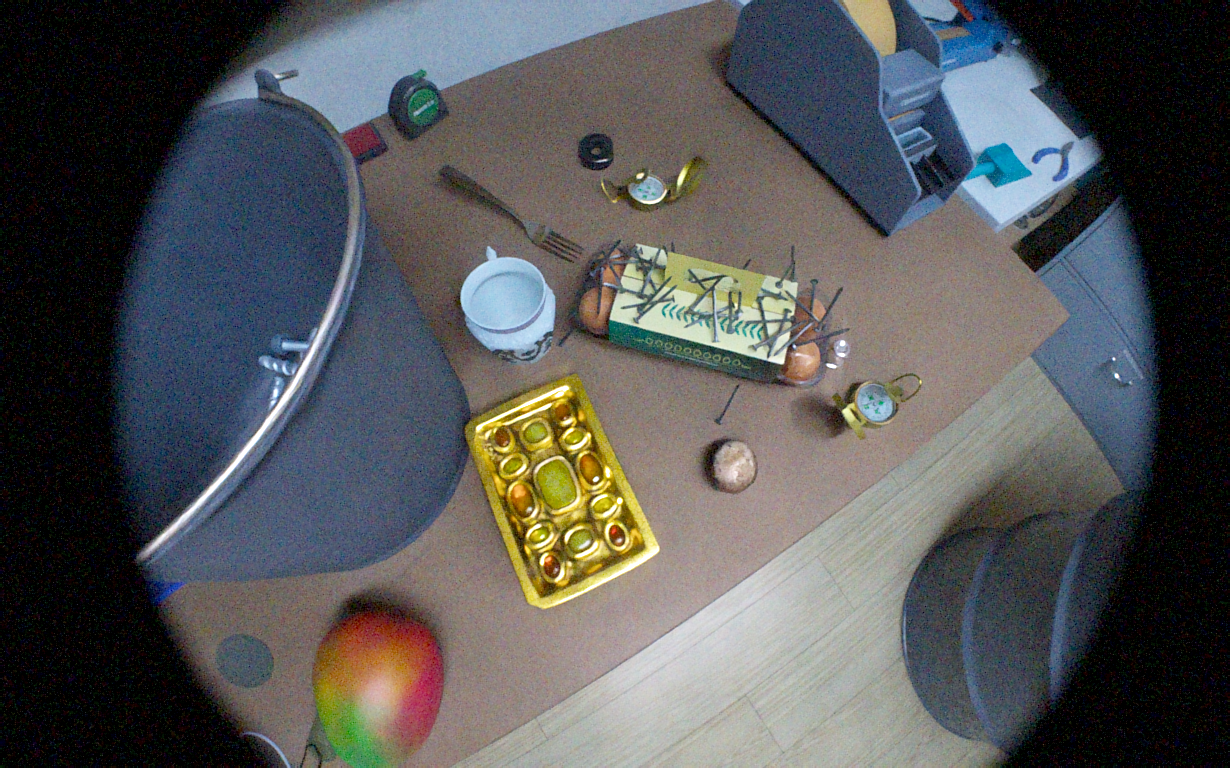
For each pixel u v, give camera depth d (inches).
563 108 23.96
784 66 20.49
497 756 42.01
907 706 44.03
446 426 13.98
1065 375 55.69
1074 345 52.67
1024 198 22.75
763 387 18.24
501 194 21.61
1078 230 59.98
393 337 9.79
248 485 6.76
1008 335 19.43
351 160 8.12
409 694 11.73
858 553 49.96
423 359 11.80
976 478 53.21
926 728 43.11
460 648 14.61
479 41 24.03
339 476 9.01
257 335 16.08
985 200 22.47
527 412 14.71
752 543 16.07
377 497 11.01
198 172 10.58
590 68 25.33
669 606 15.27
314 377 6.83
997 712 32.21
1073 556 28.90
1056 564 30.68
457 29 22.79
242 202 11.99
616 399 17.93
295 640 14.42
